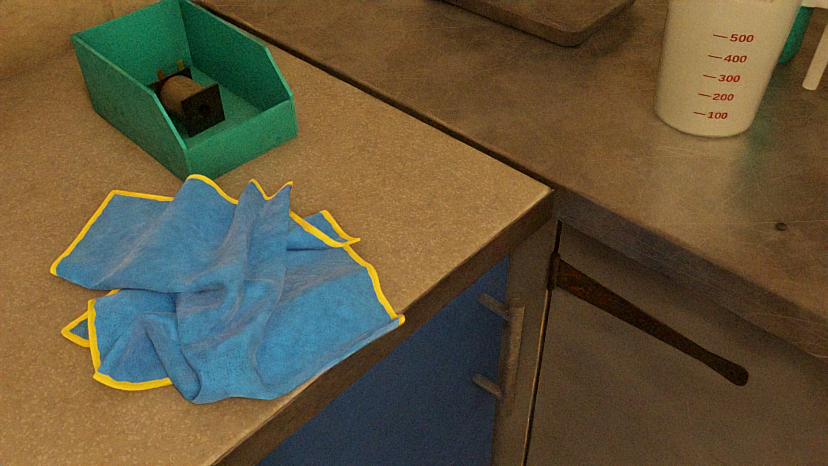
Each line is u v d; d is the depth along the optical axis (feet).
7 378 1.647
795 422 2.114
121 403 1.598
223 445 1.524
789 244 1.910
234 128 2.082
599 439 2.767
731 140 2.219
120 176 2.136
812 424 2.077
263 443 1.593
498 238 1.963
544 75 2.481
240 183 2.107
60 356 1.688
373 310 1.744
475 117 2.318
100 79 2.191
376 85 2.451
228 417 1.570
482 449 2.860
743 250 1.897
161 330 1.625
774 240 1.921
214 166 2.096
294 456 1.885
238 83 2.353
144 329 1.663
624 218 2.004
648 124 2.281
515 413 3.061
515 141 2.229
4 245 1.942
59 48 2.612
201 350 1.564
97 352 1.674
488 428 2.806
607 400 2.623
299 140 2.246
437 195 2.061
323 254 1.894
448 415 2.478
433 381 2.278
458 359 2.339
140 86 2.003
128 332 1.598
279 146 2.226
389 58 2.568
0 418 1.576
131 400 1.603
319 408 1.694
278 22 2.754
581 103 2.364
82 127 2.305
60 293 1.822
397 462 2.351
